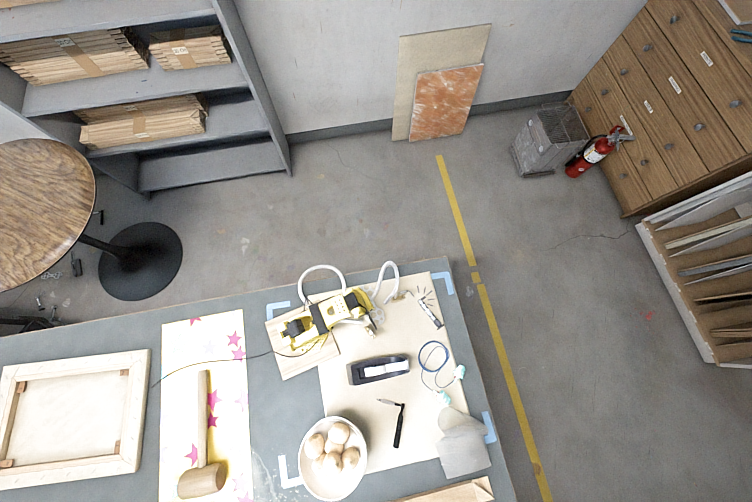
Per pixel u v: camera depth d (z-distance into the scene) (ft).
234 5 4.091
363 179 6.756
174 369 2.774
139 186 6.280
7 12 3.344
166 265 6.082
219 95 5.448
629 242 6.257
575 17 5.329
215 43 4.091
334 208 6.533
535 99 7.156
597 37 5.829
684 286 5.633
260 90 4.851
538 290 5.950
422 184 6.709
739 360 5.134
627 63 5.652
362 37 4.949
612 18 5.488
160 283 5.987
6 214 3.822
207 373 2.719
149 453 2.571
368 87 5.948
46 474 2.475
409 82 5.781
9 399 2.655
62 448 2.578
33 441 2.594
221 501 2.457
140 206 6.569
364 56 5.285
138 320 2.922
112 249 5.385
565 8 5.130
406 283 3.020
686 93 4.827
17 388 2.702
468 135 7.116
